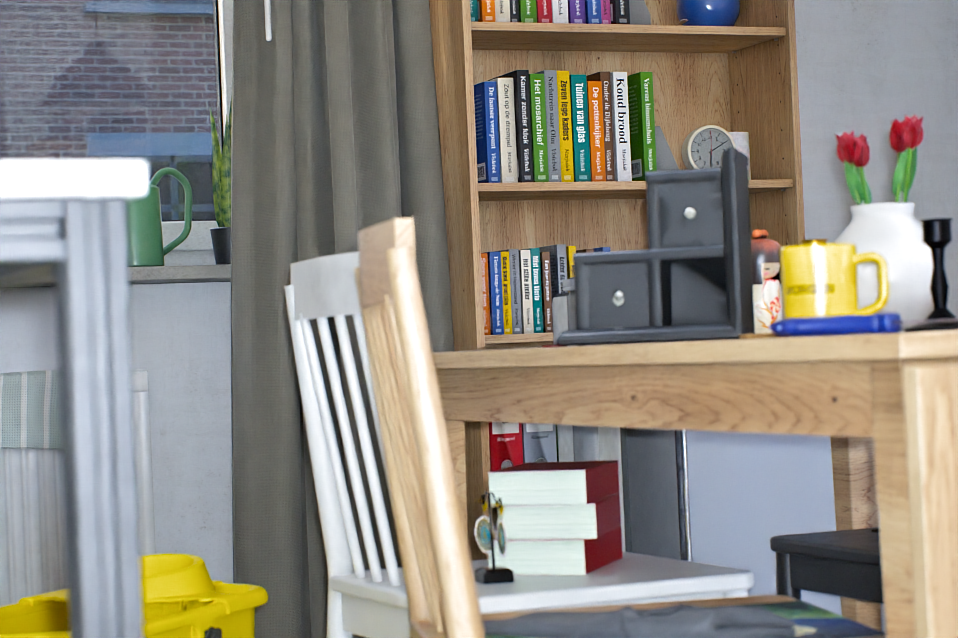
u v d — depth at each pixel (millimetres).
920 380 1786
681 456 3538
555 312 3849
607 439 3601
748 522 3568
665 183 2601
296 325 2830
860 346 1865
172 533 4457
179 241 4403
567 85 4535
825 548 2965
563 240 4779
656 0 4885
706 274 2636
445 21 4488
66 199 1215
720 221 2582
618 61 4844
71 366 1214
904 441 1896
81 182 1208
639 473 3746
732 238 2558
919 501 1788
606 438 3606
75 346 1214
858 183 2625
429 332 4427
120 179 1217
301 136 4286
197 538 4477
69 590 1238
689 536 3532
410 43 4411
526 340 4441
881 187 5142
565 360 2455
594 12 4557
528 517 2744
